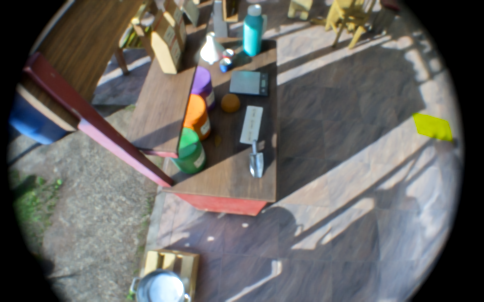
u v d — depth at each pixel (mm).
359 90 2209
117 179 1843
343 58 2414
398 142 1944
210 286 1492
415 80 2287
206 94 922
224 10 1131
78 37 336
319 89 2215
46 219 1689
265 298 1450
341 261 1539
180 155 743
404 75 2315
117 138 477
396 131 1996
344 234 1620
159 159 1916
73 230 1655
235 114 1036
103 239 1630
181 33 664
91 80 392
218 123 1017
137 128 596
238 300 1449
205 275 1524
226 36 1514
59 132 1966
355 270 1504
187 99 635
